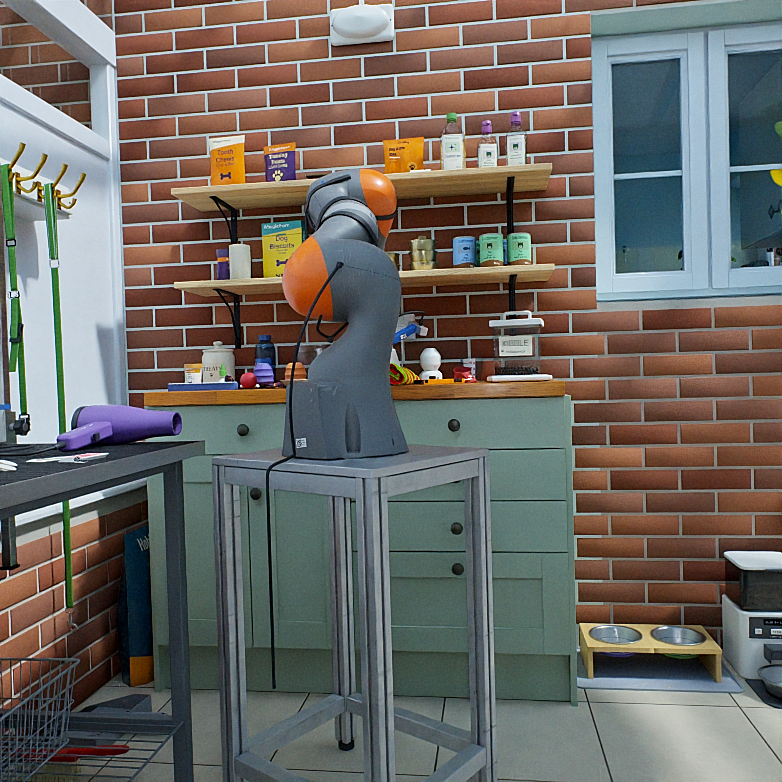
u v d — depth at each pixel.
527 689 1.975
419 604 1.968
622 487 2.312
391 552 1.967
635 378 2.301
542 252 2.326
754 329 2.245
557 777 1.593
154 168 2.498
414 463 1.278
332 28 2.369
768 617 2.044
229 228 2.415
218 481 1.458
